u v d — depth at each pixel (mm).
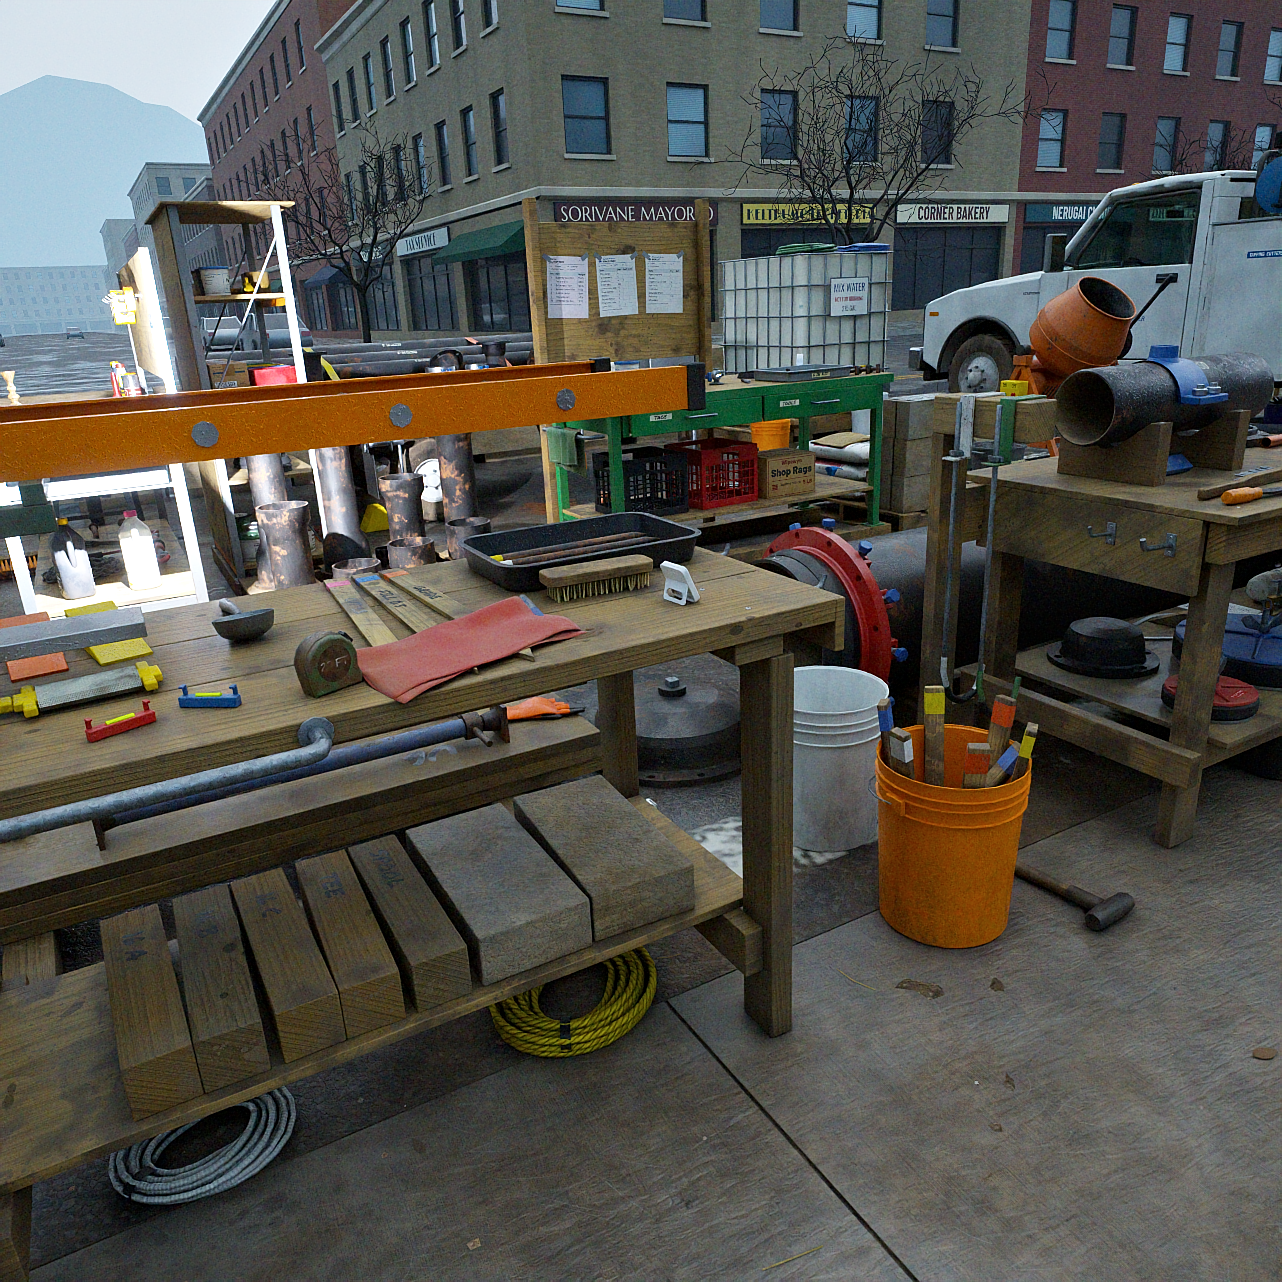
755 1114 1579
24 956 1920
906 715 2783
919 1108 1575
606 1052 1724
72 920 2010
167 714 1195
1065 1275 1299
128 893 2052
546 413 1756
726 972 1914
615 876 1655
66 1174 1529
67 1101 1352
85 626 1279
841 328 7981
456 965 1499
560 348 4750
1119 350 5995
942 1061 1668
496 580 1672
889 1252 1348
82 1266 1378
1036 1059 1663
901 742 1846
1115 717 2941
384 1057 1738
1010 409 2129
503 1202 1445
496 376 2118
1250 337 6945
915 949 1954
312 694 1224
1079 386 2298
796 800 2284
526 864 1703
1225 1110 1544
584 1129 1566
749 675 1561
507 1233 1396
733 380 4833
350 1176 1501
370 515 5928
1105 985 1829
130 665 1373
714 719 2734
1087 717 2339
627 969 1890
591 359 2209
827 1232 1375
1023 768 1863
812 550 2661
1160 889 2108
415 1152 1538
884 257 8004
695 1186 1456
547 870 1682
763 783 1590
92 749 1106
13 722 1197
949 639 2524
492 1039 1768
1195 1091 1582
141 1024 1363
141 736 1134
